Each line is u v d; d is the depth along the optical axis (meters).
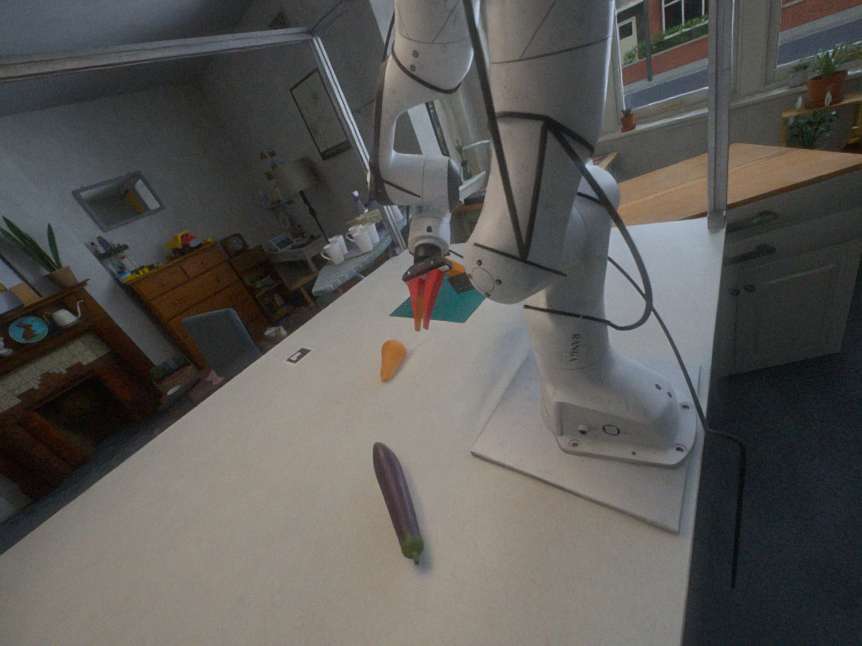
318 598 0.500
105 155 3.108
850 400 1.244
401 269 1.575
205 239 3.367
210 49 1.116
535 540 0.462
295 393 0.999
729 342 1.412
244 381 1.185
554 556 0.439
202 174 3.658
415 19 0.422
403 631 0.430
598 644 0.361
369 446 0.717
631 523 0.439
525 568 0.440
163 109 3.392
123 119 3.183
